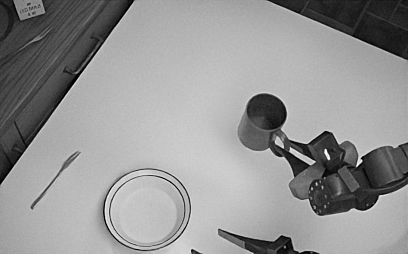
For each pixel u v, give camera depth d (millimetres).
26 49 1529
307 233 1382
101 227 1374
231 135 1486
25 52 1525
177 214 1376
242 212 1400
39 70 1503
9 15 1573
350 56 1599
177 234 1324
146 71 1559
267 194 1421
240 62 1580
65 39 1546
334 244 1373
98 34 1720
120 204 1380
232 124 1499
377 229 1392
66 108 1505
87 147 1460
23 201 1395
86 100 1516
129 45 1593
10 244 1350
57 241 1357
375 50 1609
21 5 1522
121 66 1563
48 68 1508
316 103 1533
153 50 1588
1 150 1546
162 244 1315
